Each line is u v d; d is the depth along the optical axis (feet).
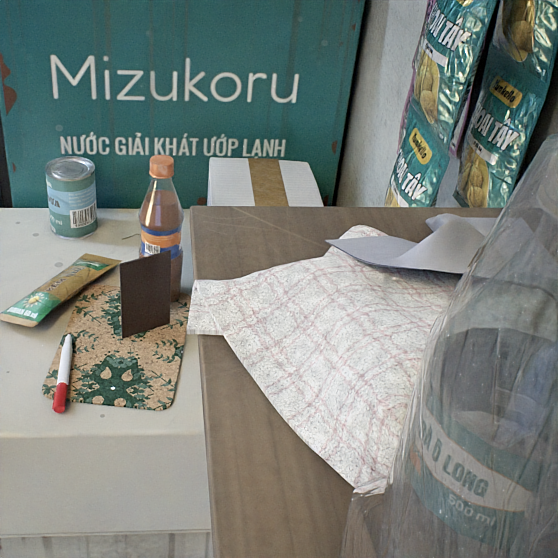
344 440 1.188
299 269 1.509
